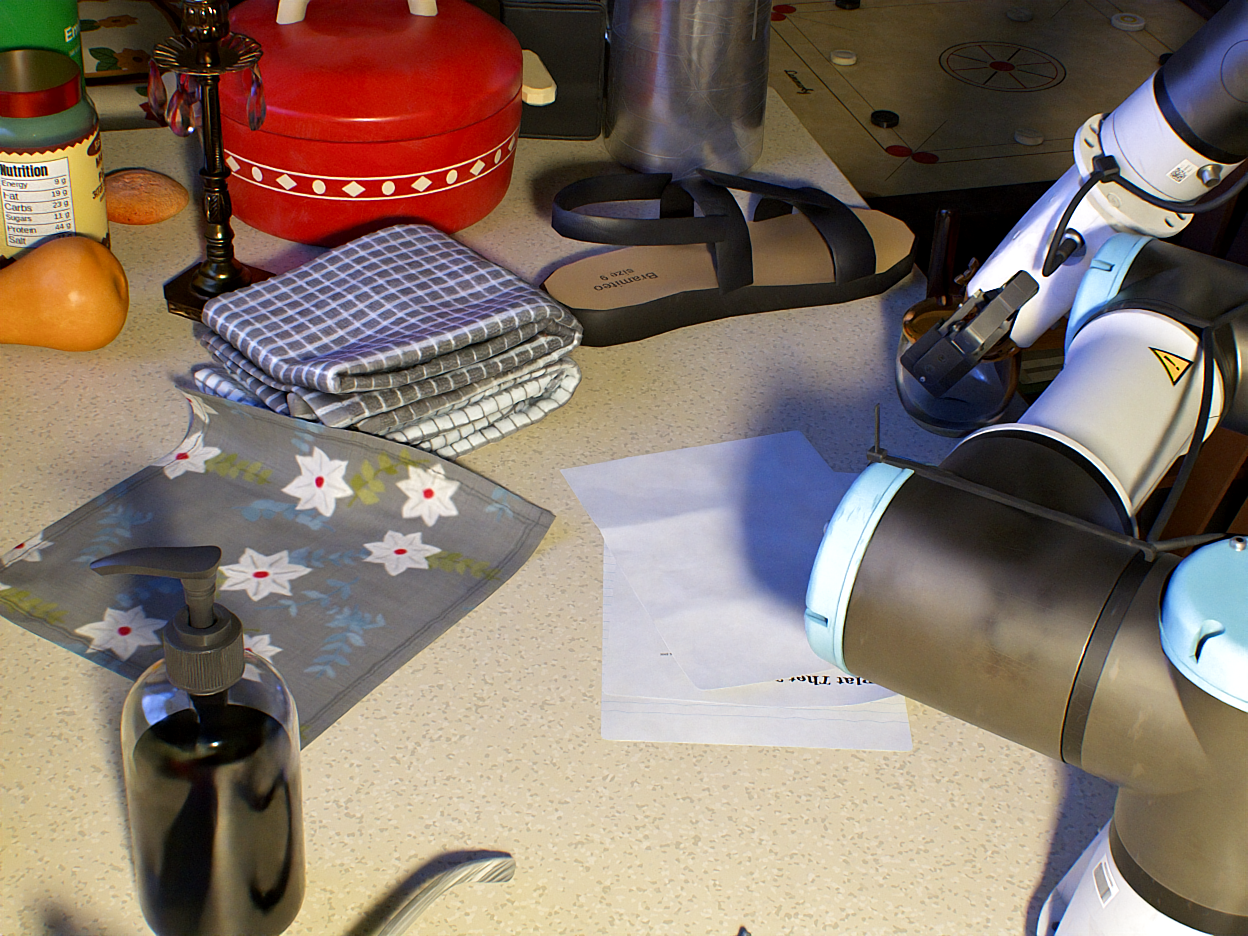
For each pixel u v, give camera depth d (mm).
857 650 821
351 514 1124
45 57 1286
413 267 1219
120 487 1137
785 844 934
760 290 1324
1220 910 781
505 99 1372
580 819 941
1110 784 978
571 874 912
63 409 1201
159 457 1165
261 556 1091
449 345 1141
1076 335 978
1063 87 2404
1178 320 944
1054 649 775
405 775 960
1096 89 2403
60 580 1065
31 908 880
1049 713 782
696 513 1139
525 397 1192
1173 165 1043
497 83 1361
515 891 902
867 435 1220
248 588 1068
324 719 987
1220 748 747
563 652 1040
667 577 1093
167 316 1295
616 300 1286
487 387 1169
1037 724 788
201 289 1294
